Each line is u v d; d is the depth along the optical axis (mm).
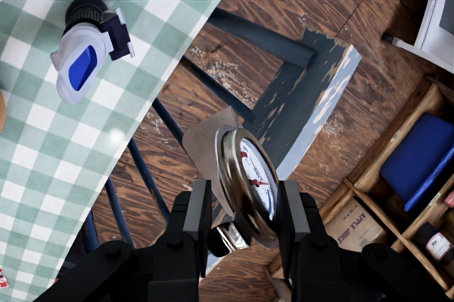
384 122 1658
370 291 89
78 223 373
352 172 1772
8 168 300
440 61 1076
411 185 1494
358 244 1601
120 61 290
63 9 244
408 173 1533
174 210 122
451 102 1540
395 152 1643
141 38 286
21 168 307
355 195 1749
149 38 288
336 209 1751
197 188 128
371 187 1771
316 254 92
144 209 1385
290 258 109
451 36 1188
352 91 1447
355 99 1482
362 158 1753
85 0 241
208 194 125
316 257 91
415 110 1562
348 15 1212
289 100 282
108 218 1340
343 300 70
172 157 1290
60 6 241
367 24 1268
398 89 1559
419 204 1496
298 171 1609
